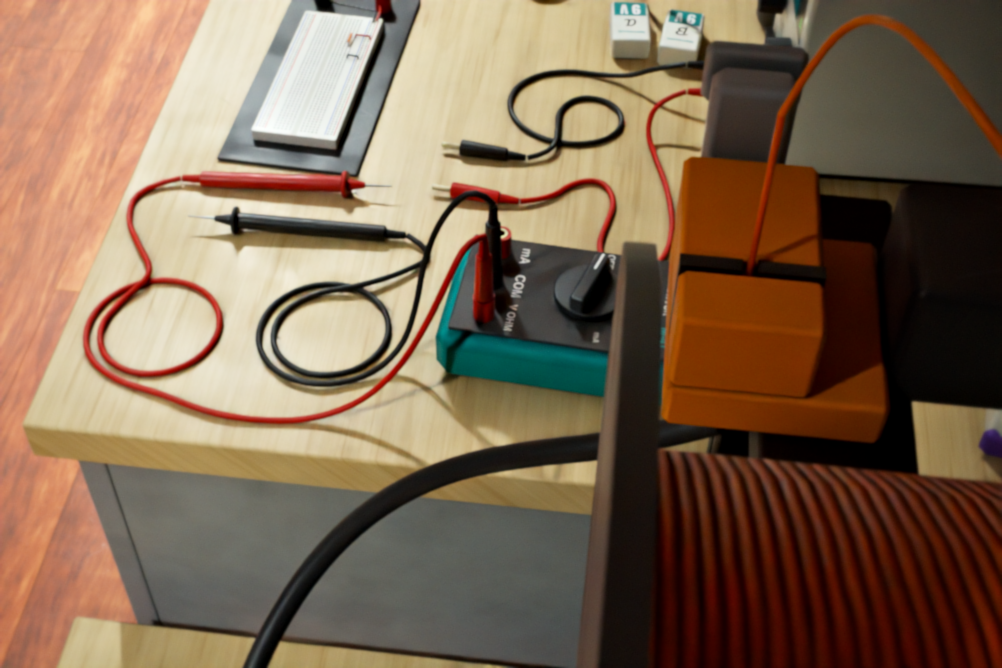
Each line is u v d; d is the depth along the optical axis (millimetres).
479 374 736
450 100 906
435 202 840
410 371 751
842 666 106
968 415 736
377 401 736
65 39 2226
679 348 326
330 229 811
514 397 740
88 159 2031
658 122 894
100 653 811
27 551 1579
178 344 761
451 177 856
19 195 1978
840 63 784
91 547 1584
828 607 112
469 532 765
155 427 722
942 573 118
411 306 783
